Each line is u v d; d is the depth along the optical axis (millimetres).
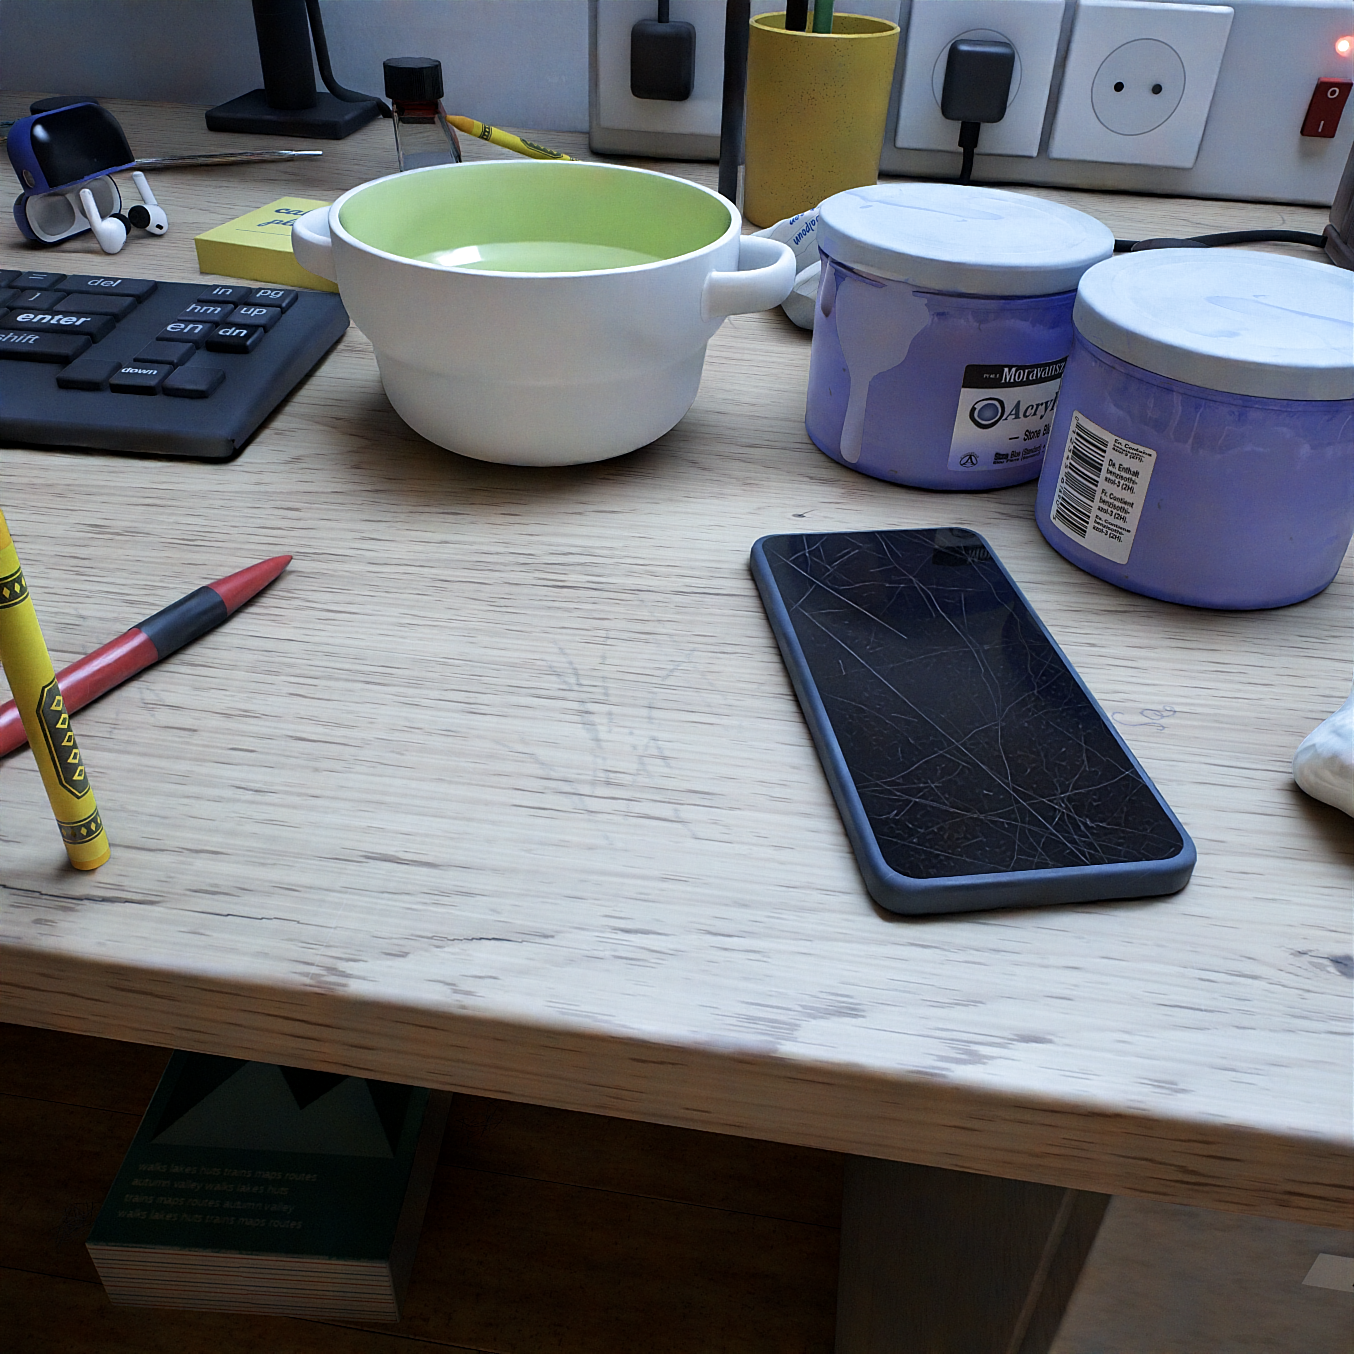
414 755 299
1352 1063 235
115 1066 1095
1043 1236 307
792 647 327
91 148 587
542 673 328
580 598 359
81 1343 903
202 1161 930
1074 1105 228
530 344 371
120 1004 254
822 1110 239
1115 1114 227
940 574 359
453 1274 954
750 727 313
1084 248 392
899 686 314
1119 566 369
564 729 309
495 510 400
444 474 420
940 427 407
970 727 301
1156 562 362
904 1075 231
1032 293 381
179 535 380
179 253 598
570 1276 956
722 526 397
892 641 330
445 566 371
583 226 475
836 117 620
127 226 594
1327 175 725
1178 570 360
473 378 386
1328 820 292
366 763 296
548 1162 1034
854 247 392
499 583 364
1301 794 299
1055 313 391
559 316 367
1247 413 330
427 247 461
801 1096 237
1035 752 294
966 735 298
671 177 453
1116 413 352
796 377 499
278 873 266
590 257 477
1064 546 384
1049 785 284
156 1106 967
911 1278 540
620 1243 979
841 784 284
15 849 269
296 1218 896
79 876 263
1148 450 347
